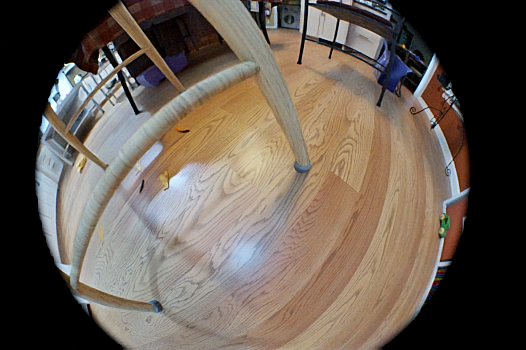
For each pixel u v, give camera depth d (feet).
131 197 0.951
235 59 2.194
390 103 1.415
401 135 1.049
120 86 4.705
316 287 0.574
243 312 0.532
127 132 1.467
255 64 0.299
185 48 3.565
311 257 0.678
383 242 0.604
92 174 1.214
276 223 0.801
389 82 1.517
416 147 0.940
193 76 1.966
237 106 1.323
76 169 1.526
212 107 1.362
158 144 1.204
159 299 0.534
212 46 3.652
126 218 0.854
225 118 1.249
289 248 0.723
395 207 0.700
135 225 0.826
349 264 0.603
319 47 3.079
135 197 0.948
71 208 0.917
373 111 1.251
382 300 0.334
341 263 0.621
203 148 1.104
